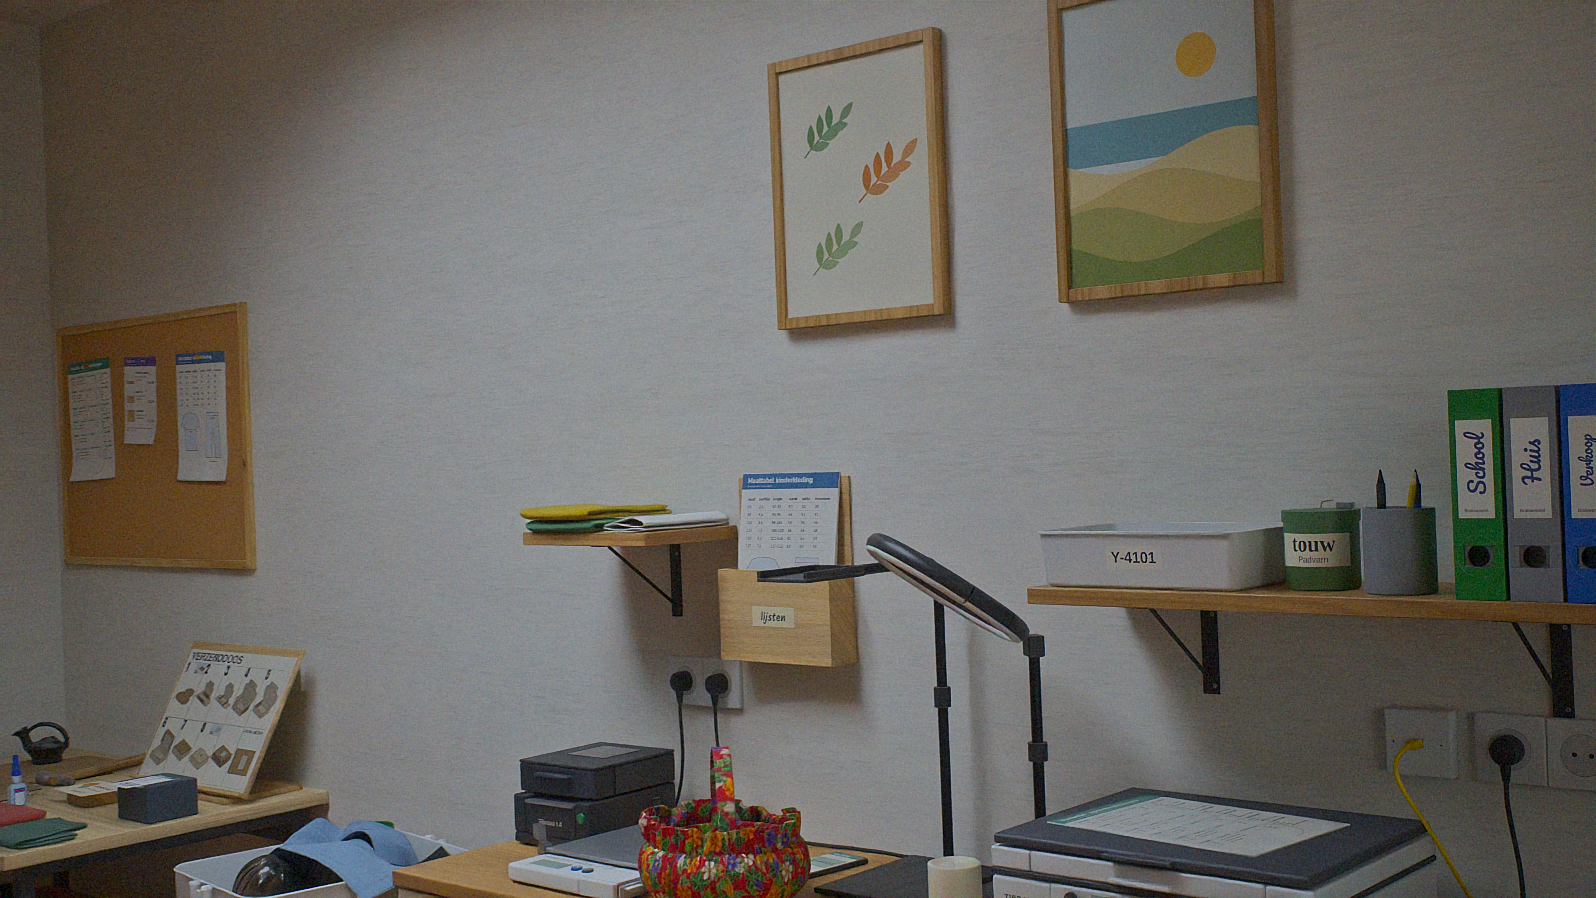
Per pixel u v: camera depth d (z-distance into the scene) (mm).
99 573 4440
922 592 2747
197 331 4095
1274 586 2239
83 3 4356
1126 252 2479
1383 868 2043
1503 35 2150
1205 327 2419
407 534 3607
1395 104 2239
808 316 2856
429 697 3571
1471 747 2195
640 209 3139
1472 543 1974
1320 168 2306
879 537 2403
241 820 3648
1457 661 2204
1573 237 2102
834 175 2823
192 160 4110
